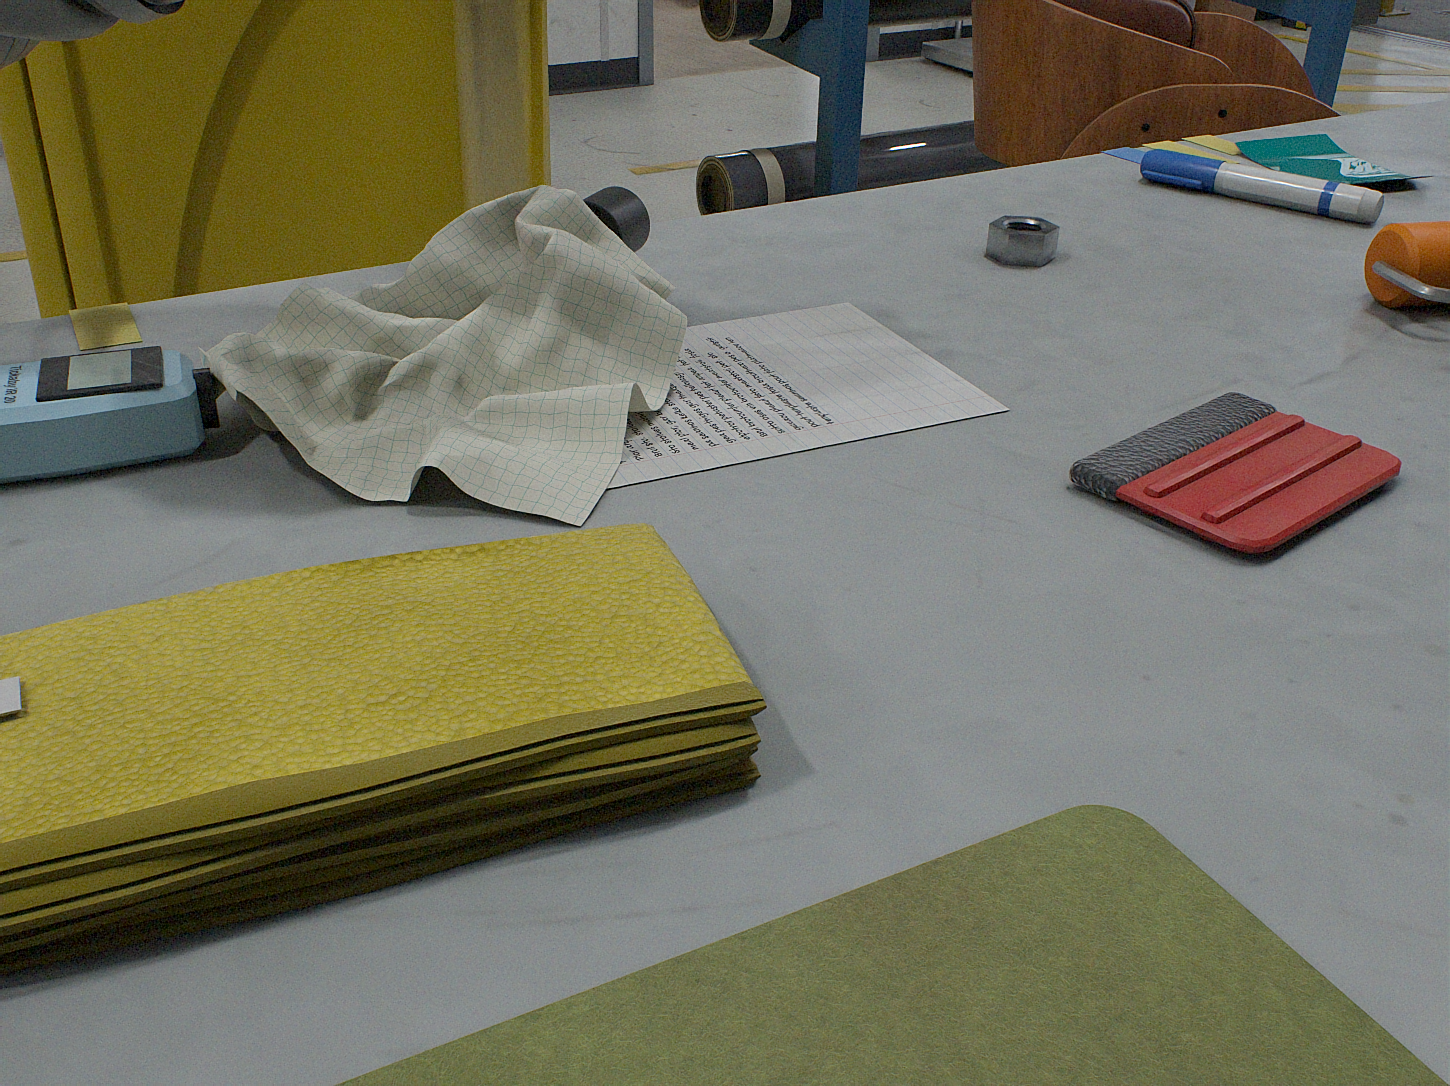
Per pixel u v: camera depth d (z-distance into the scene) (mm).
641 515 458
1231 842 326
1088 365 575
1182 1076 265
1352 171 844
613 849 320
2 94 1673
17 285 3201
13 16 466
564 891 308
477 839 316
